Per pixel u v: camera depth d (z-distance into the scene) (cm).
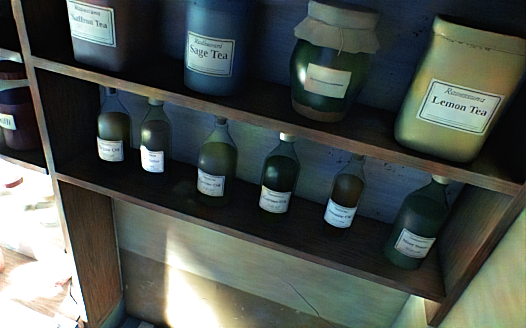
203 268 102.9
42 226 92.0
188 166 82.7
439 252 70.2
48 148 70.8
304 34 49.3
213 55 53.5
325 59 48.8
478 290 56.3
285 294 98.7
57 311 109.8
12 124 72.8
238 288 103.0
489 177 48.8
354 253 67.0
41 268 121.8
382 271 64.2
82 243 90.1
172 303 116.4
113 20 54.7
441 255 68.8
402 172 69.7
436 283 63.8
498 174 49.7
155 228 100.0
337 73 48.8
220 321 113.9
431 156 51.2
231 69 55.6
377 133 55.0
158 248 104.1
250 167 79.2
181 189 75.0
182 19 66.5
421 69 48.7
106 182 72.9
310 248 66.2
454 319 61.3
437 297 61.8
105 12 54.0
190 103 56.0
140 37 59.9
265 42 64.4
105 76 57.8
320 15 47.5
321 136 52.6
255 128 73.9
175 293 113.1
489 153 55.5
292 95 56.1
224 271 101.0
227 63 54.7
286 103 59.5
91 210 89.9
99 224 95.2
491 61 43.1
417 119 49.7
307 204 77.6
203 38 52.4
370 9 49.8
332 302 95.1
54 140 71.0
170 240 100.8
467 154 49.7
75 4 55.0
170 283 111.1
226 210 71.6
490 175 49.1
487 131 47.9
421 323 74.8
